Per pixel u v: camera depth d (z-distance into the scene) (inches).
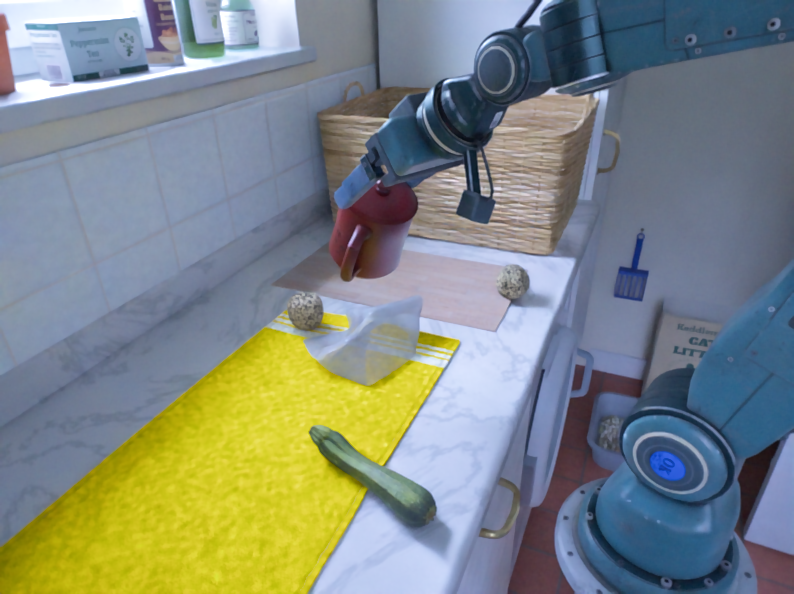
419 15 54.06
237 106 40.38
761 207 71.11
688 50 13.64
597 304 86.14
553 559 61.53
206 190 39.11
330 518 22.99
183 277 37.99
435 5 53.06
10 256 27.67
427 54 55.46
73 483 25.15
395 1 54.36
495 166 42.28
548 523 65.59
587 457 74.47
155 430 27.79
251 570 21.04
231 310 38.23
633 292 82.96
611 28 14.50
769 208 70.80
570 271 42.29
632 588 19.30
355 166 47.35
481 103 18.13
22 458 26.57
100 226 31.95
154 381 31.52
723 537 18.26
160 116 34.73
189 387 30.98
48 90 28.87
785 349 14.49
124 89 30.96
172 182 36.18
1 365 28.28
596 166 53.98
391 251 25.52
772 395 15.19
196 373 32.08
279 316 37.07
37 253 28.88
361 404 29.16
